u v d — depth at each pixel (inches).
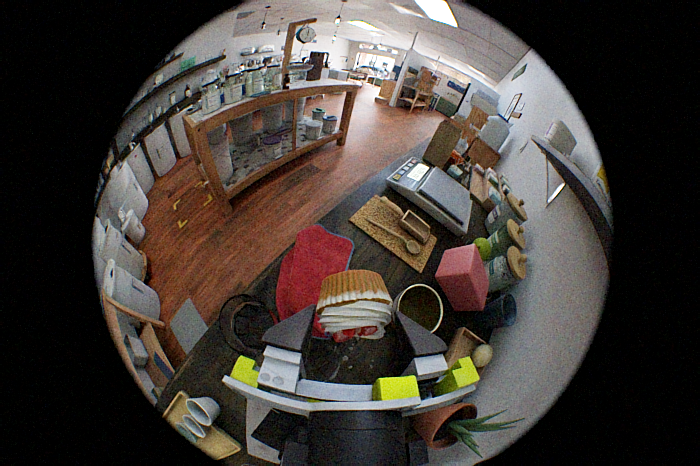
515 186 22.51
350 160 80.02
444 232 17.63
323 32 134.69
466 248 11.44
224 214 51.72
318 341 10.17
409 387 2.50
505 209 16.39
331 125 70.00
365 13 47.27
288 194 61.73
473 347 10.99
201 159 29.65
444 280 11.46
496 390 5.84
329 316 4.76
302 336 3.80
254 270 44.98
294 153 62.34
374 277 5.52
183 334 26.86
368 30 105.78
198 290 36.34
